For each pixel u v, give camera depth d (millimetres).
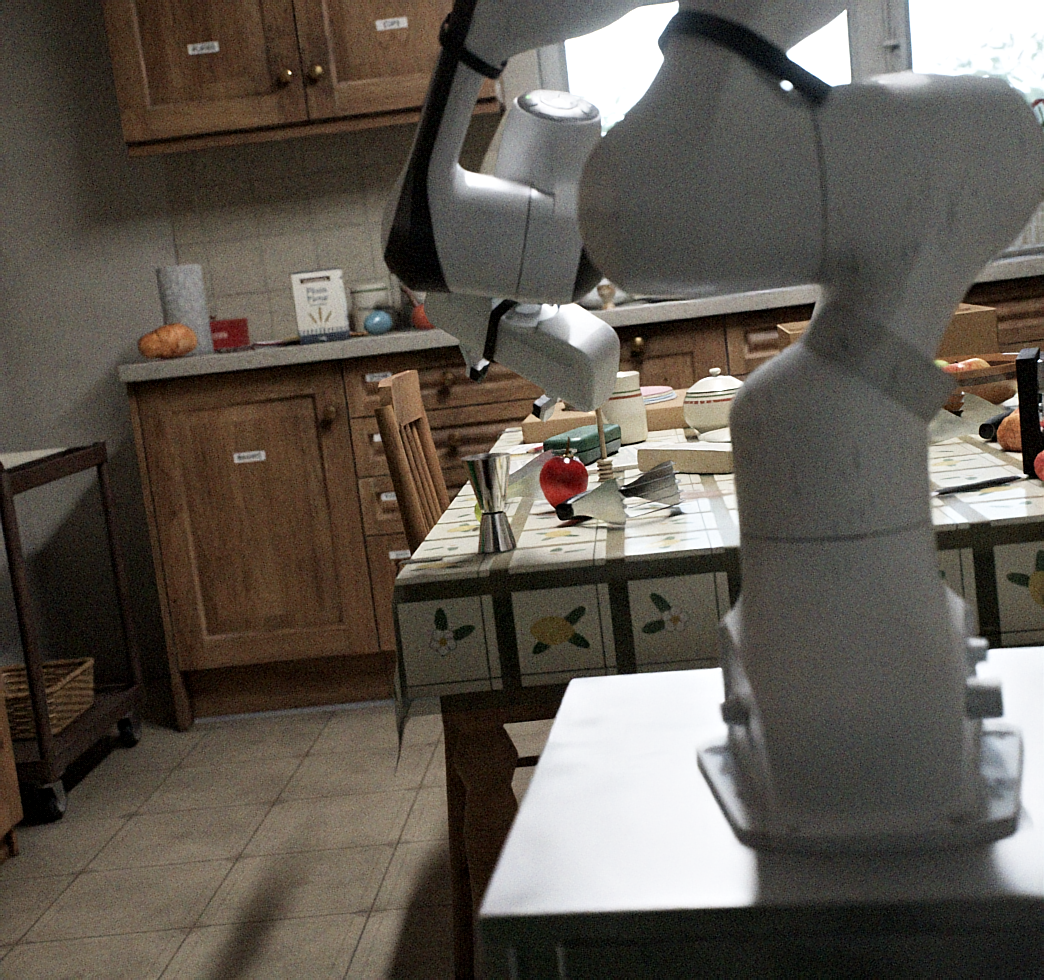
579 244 1202
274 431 3665
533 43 1123
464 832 1453
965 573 1329
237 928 2550
